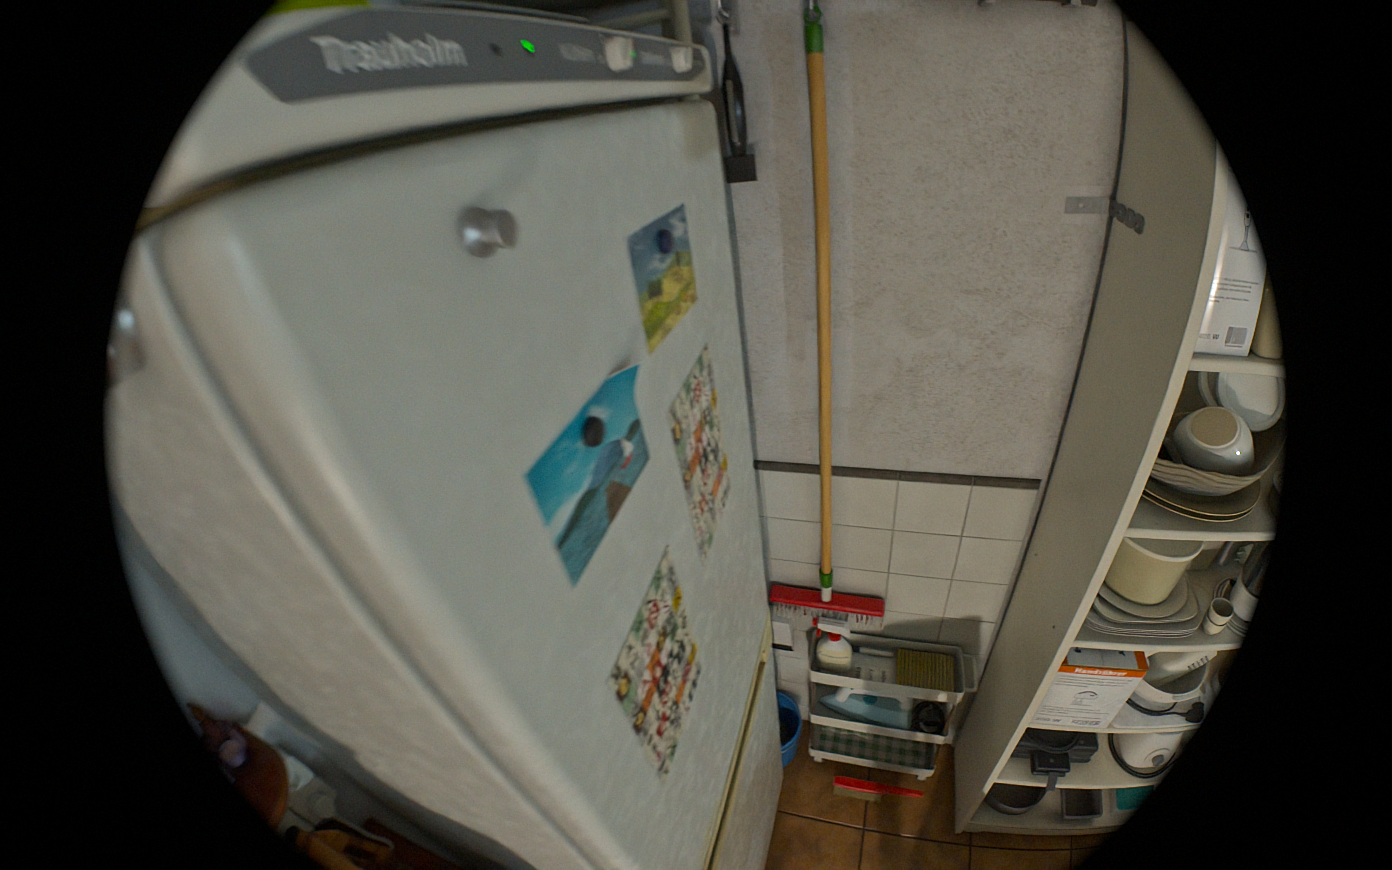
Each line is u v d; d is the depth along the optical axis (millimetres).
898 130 758
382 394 201
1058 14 600
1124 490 662
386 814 898
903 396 1003
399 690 311
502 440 273
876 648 1424
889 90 731
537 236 292
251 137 142
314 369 173
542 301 300
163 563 405
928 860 1343
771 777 1304
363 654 293
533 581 304
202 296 147
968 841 1362
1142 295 623
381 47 181
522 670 295
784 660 1614
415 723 349
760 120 810
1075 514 835
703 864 712
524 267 283
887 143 773
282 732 714
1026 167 728
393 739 415
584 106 381
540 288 298
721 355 662
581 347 343
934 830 1412
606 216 366
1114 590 866
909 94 726
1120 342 692
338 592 247
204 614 445
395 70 189
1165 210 549
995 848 1325
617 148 376
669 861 556
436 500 231
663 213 462
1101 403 754
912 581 1259
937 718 1412
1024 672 1016
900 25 678
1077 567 806
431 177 217
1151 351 600
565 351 326
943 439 1028
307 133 162
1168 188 535
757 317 1005
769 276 952
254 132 143
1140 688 932
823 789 1582
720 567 703
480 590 260
